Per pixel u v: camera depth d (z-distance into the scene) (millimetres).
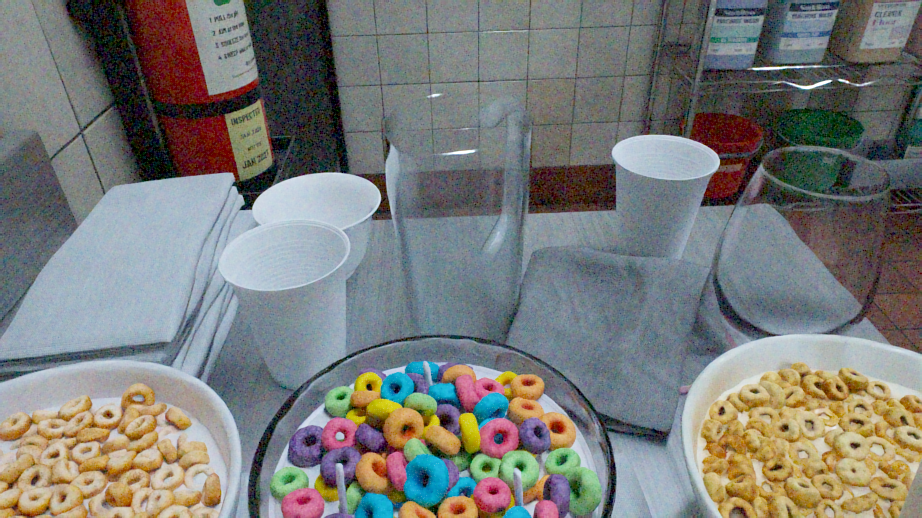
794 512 254
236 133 667
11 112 500
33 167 483
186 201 444
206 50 615
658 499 318
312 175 486
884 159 2060
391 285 468
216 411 291
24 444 293
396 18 1945
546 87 2083
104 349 330
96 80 625
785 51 1791
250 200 687
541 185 2280
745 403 304
